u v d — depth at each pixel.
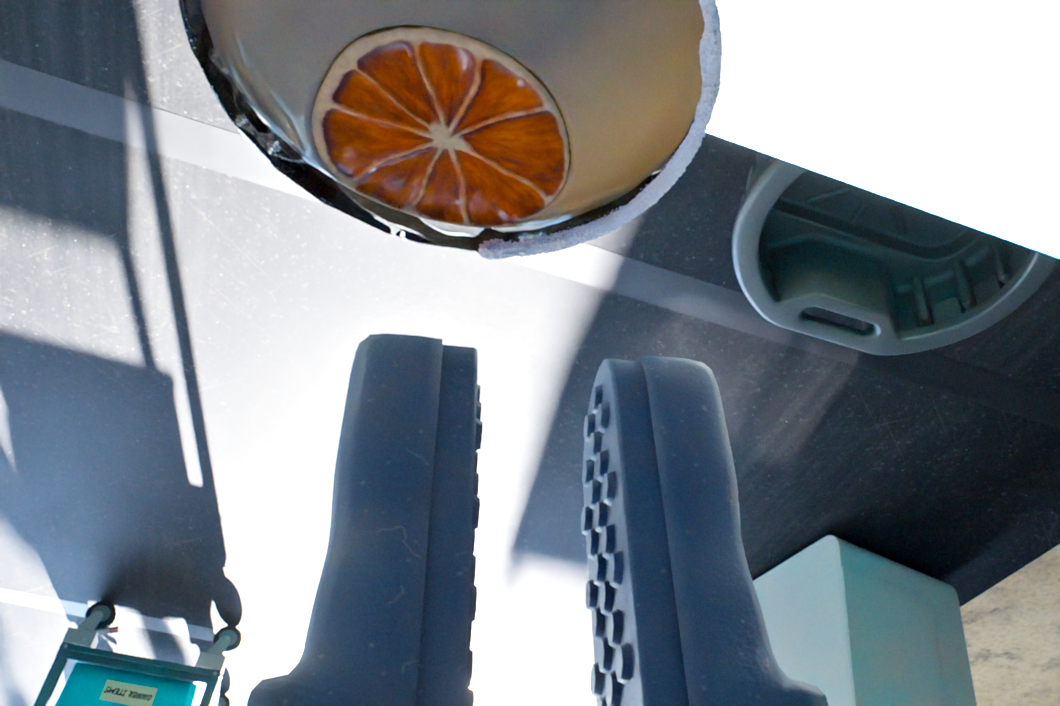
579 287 1.683
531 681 2.952
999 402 1.867
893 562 2.265
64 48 1.370
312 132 0.192
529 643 2.754
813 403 1.894
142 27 1.340
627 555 0.079
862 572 2.174
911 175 0.373
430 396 0.085
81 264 1.692
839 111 0.353
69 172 1.539
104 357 1.880
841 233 1.522
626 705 0.075
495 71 0.180
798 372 1.827
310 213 1.582
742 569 0.080
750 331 1.748
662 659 0.072
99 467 2.170
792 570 2.286
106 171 1.534
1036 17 0.323
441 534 0.076
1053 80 0.340
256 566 2.482
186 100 1.427
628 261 1.632
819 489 2.115
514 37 0.175
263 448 2.087
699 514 0.083
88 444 2.104
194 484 2.206
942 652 2.183
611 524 0.087
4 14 1.334
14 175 1.548
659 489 0.084
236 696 3.140
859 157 0.368
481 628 2.695
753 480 2.100
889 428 1.943
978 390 1.843
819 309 1.699
